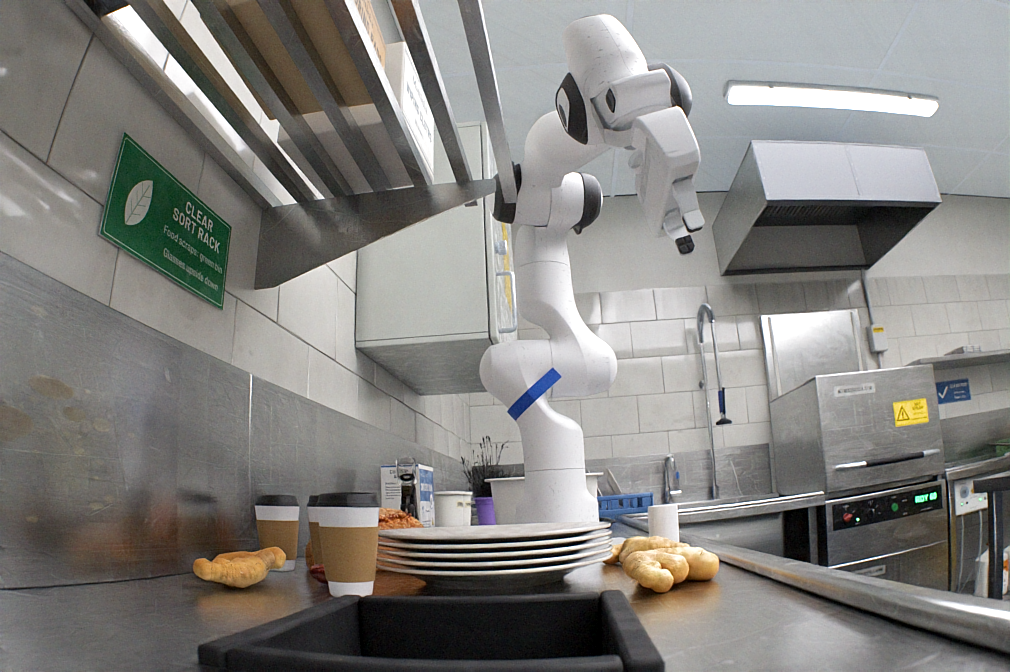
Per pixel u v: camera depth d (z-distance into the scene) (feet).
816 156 8.021
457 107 8.654
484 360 3.738
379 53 2.558
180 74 2.417
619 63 2.122
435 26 6.897
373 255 5.107
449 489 8.138
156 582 1.872
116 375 1.927
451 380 6.332
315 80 2.293
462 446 9.869
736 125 9.064
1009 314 9.925
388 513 2.931
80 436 1.695
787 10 6.328
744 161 8.664
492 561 1.978
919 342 10.124
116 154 1.999
